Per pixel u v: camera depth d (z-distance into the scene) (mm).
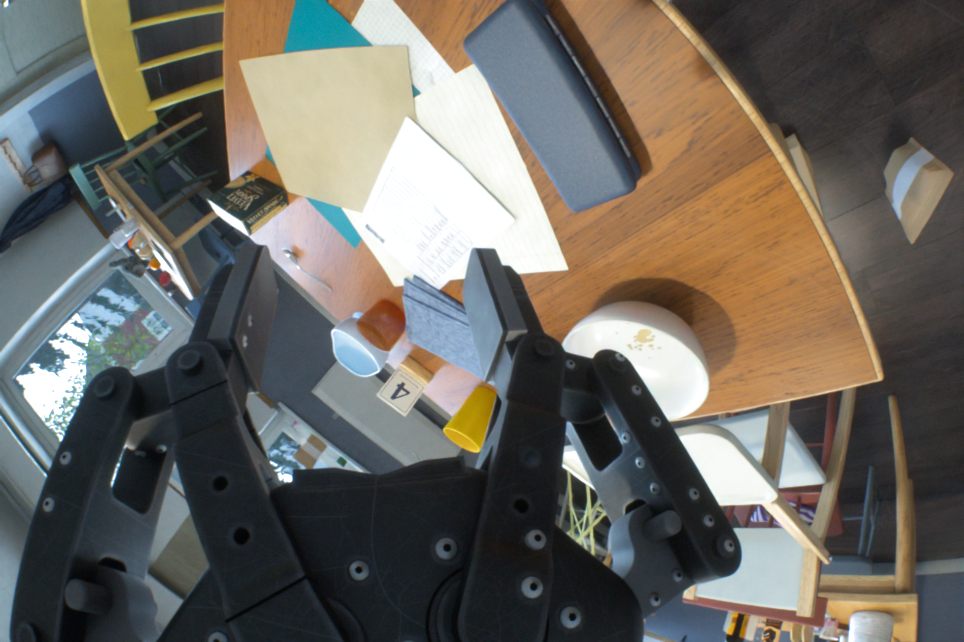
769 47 560
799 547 602
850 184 650
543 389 79
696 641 2338
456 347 568
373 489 57
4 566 728
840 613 721
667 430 79
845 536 1629
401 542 52
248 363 77
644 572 62
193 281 1897
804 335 273
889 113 492
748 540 722
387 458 2668
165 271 1862
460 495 60
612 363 87
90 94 1402
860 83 494
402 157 356
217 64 1348
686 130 218
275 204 507
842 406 759
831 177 669
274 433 2417
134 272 1729
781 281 255
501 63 211
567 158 242
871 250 712
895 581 579
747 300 285
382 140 351
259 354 86
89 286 1873
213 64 1358
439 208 387
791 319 271
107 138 1785
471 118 290
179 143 1702
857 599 621
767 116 667
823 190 701
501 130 287
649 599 58
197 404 56
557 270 374
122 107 406
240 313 73
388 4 236
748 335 308
